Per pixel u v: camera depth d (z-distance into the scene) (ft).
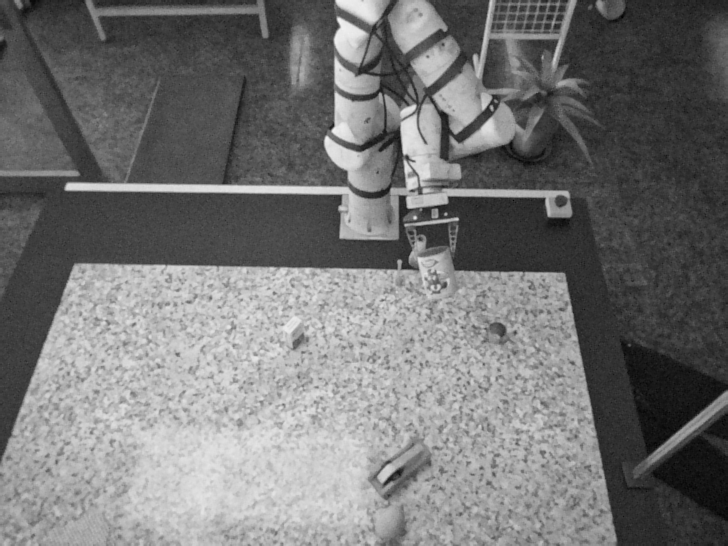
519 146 9.977
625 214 9.419
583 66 11.572
